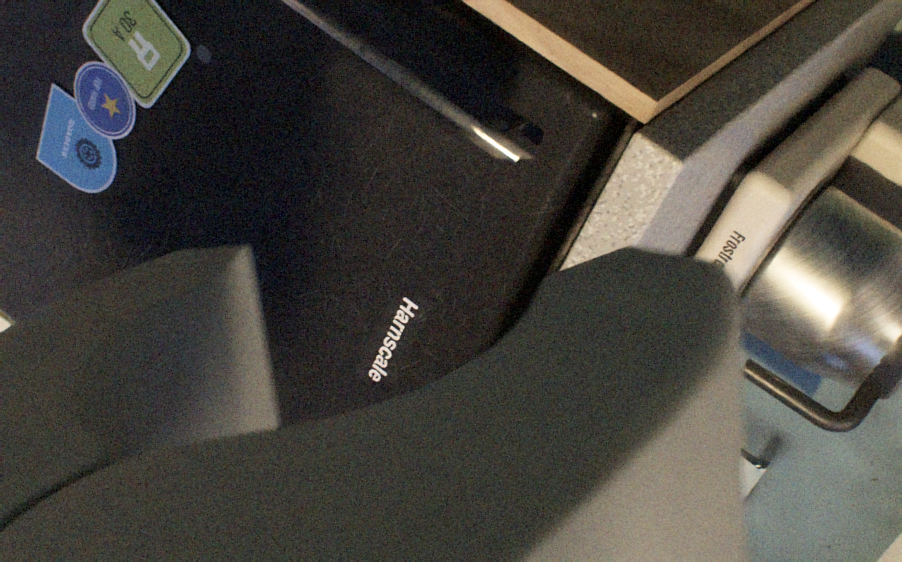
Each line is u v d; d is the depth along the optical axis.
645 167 0.886
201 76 1.097
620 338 0.164
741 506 0.187
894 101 1.263
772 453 1.662
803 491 1.659
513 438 0.143
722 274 0.196
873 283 1.107
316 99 1.045
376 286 1.083
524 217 0.986
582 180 0.970
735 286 0.197
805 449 1.636
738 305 0.193
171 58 1.103
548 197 0.969
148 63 1.118
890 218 1.230
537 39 0.916
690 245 1.137
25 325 0.183
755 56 1.029
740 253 1.096
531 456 0.139
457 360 1.068
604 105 0.928
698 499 0.158
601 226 0.919
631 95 0.895
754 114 0.987
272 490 0.138
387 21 0.985
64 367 0.167
